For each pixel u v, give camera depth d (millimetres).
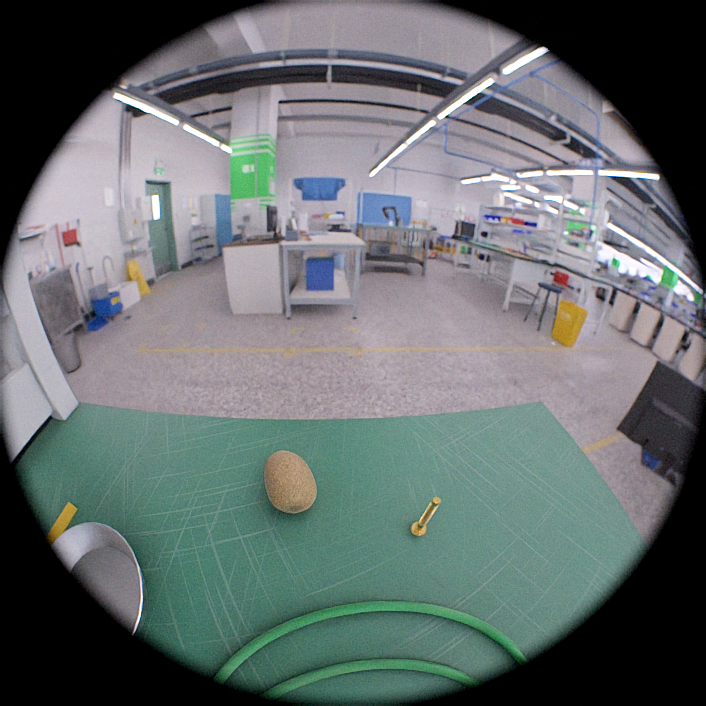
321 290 2592
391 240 7992
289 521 173
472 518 174
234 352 1889
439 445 249
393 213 4879
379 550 155
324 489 203
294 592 123
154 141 2929
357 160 7264
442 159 7301
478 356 1984
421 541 160
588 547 121
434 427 273
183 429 245
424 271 4456
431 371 1771
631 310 2738
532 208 2646
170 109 1576
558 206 8073
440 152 7162
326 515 181
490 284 4491
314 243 2105
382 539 163
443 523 173
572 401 1445
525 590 109
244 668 67
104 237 2477
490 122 4711
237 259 2282
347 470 222
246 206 3819
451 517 177
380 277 4169
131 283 2841
